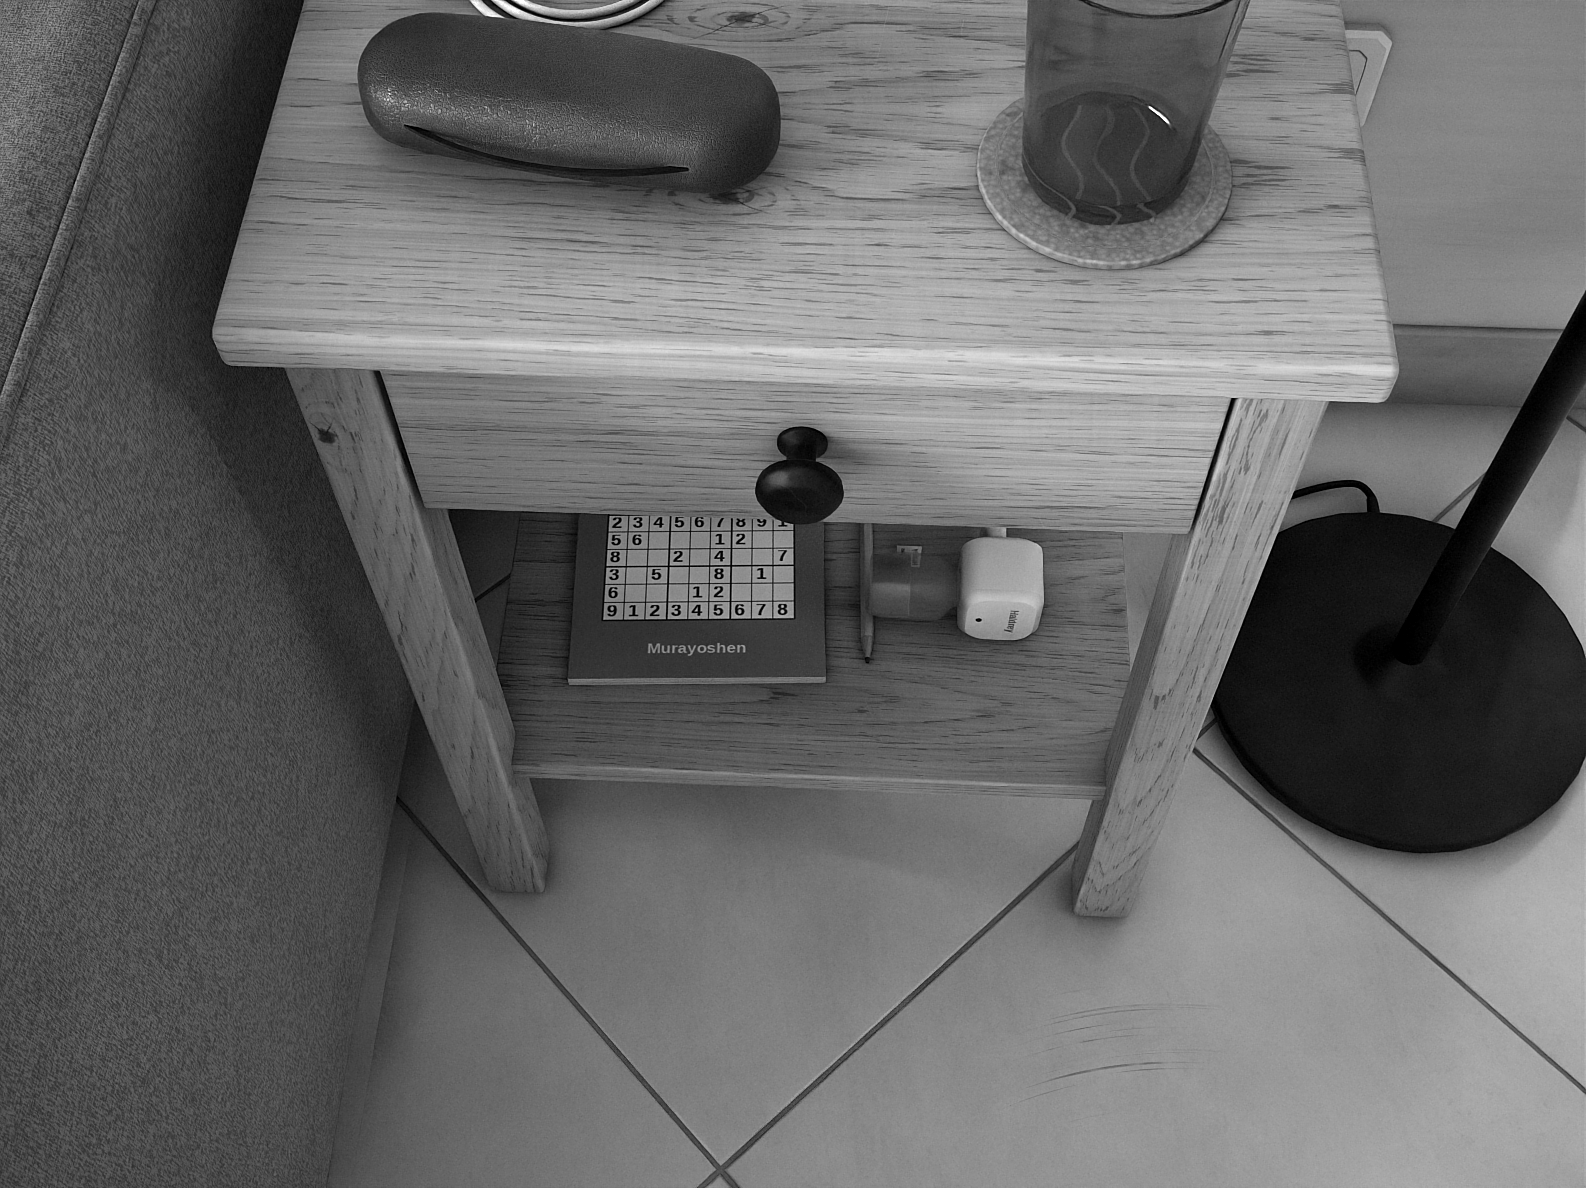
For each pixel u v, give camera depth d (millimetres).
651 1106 1057
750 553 1058
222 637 763
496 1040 1079
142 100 677
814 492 687
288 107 701
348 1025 988
